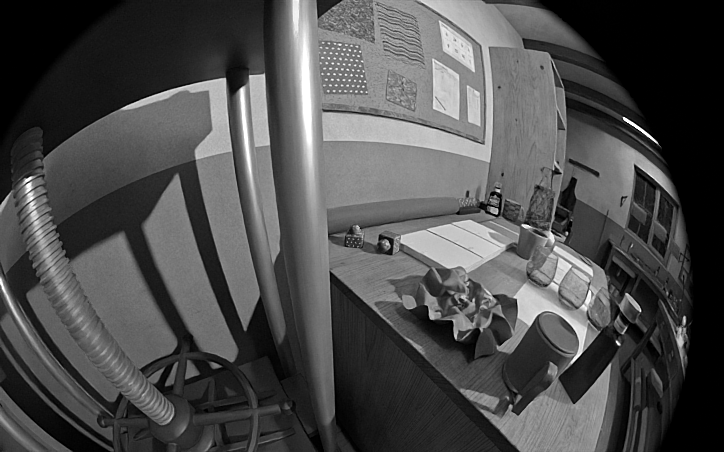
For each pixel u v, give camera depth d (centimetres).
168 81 17.0
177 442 35.5
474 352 29.3
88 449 59.5
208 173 47.4
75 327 17.7
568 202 183.3
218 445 43.7
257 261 44.5
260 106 43.1
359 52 40.4
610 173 90.6
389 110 57.6
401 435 45.5
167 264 53.9
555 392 20.3
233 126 28.1
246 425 54.5
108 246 40.7
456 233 62.2
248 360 89.2
